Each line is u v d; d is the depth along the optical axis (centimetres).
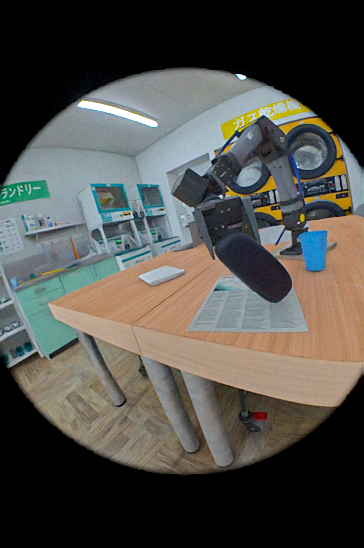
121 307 55.0
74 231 247.1
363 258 43.0
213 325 33.6
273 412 79.2
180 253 135.1
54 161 221.4
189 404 96.6
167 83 164.9
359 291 30.1
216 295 46.1
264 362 24.6
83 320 61.0
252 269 30.3
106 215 239.2
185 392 105.4
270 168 54.1
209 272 67.8
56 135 194.7
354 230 73.7
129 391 115.1
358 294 29.3
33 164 198.0
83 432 86.8
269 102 193.6
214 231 37.5
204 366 32.3
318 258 42.4
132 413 97.6
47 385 132.3
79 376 139.2
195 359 33.0
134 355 153.5
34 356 183.9
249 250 29.7
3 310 171.3
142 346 42.7
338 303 29.0
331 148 174.6
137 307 51.8
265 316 32.0
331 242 60.3
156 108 210.4
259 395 90.9
